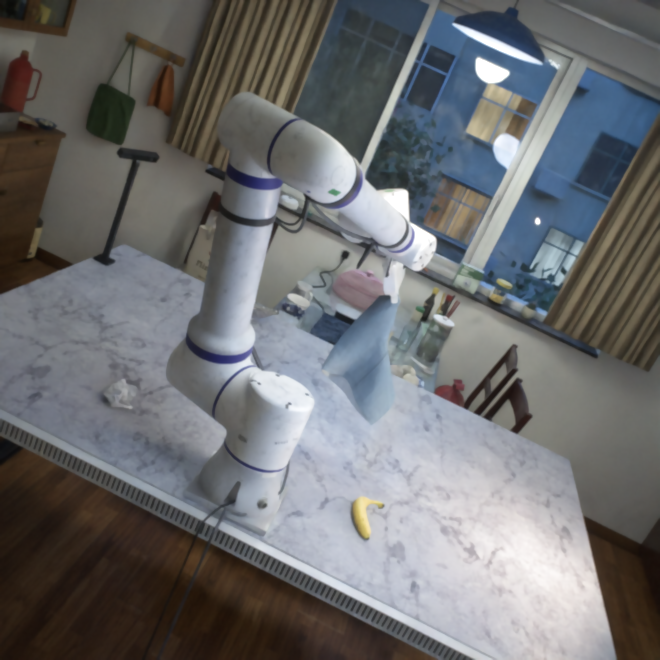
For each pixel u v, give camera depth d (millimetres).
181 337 2464
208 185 4355
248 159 1480
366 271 4009
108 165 4449
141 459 1798
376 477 2169
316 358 2759
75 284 2497
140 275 2784
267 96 4043
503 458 2641
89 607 2495
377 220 1681
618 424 4233
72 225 4602
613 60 3747
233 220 1551
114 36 4235
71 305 2353
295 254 4358
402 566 1838
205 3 4083
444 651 1661
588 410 4247
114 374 2091
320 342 2913
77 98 4378
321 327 3311
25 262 4606
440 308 4163
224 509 1707
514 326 4206
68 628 2390
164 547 2889
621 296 3935
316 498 1950
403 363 3474
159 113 4301
